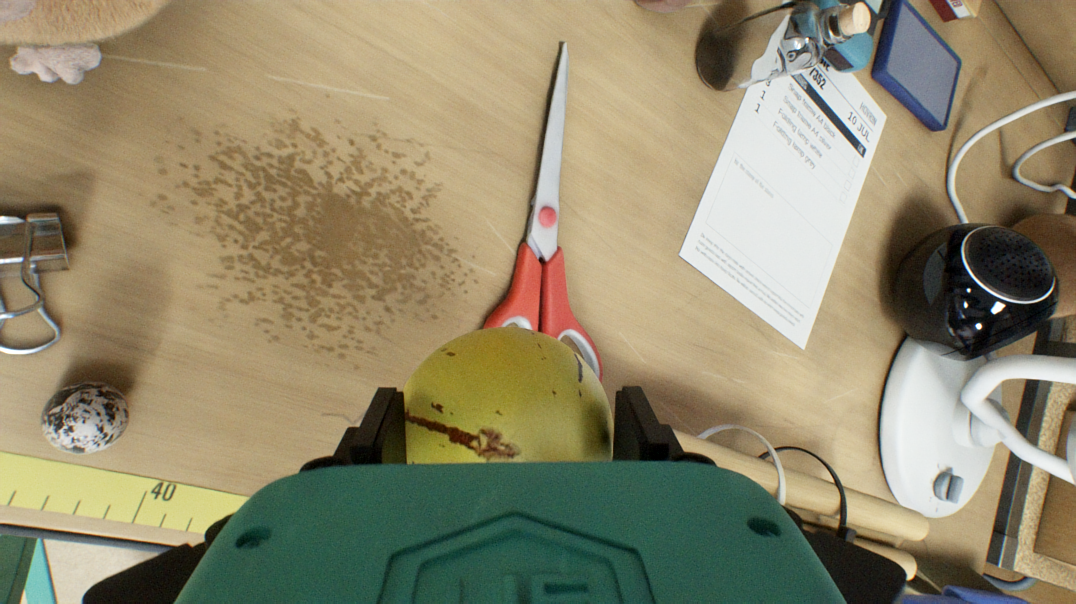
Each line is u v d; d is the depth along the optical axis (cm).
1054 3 60.9
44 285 24.5
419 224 32.5
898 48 52.7
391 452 17.5
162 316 26.6
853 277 52.8
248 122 28.0
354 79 30.3
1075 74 68.5
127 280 25.9
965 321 48.0
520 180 35.5
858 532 41.7
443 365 20.5
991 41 63.2
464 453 18.4
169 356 26.8
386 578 9.6
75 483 25.3
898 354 56.2
